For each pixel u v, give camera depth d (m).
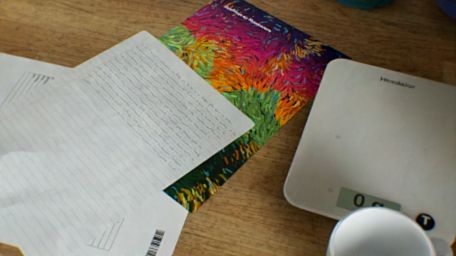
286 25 0.749
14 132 0.635
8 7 0.774
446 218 0.546
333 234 0.464
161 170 0.602
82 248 0.546
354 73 0.669
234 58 0.710
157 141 0.626
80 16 0.762
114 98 0.666
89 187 0.589
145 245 0.548
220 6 0.774
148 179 0.595
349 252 0.524
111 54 0.713
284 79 0.687
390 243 0.507
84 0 0.784
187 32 0.741
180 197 0.581
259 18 0.758
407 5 0.776
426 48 0.722
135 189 0.587
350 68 0.675
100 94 0.669
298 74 0.692
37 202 0.578
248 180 0.595
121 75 0.689
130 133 0.633
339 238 0.495
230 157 0.613
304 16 0.762
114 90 0.674
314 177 0.576
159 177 0.596
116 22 0.755
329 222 0.564
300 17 0.761
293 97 0.669
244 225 0.562
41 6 0.776
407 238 0.488
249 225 0.562
